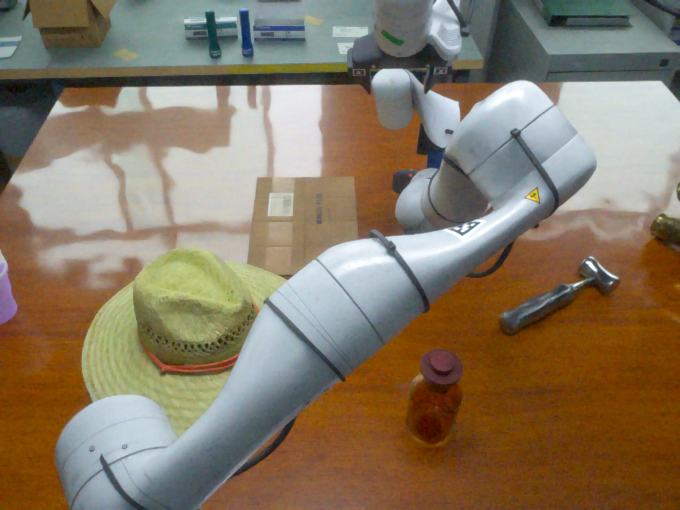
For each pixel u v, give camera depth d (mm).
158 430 477
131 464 441
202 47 1726
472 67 1702
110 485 431
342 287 459
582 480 817
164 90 1584
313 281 468
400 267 463
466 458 839
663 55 1918
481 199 655
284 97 1562
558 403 904
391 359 960
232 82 2518
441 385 752
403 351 972
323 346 453
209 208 1232
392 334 480
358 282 458
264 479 814
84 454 451
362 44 821
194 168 1332
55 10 1626
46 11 1626
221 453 449
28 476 815
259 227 1184
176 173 1318
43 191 1268
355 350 464
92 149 1383
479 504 792
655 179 1316
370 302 457
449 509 787
